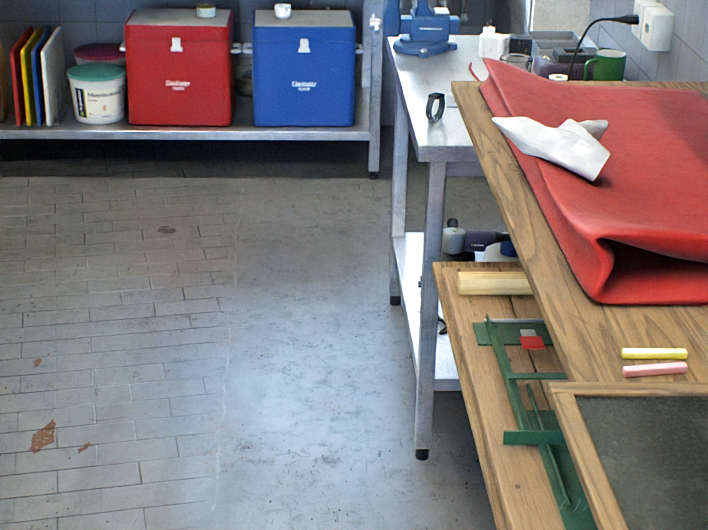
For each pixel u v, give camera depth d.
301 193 4.876
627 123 2.387
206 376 3.575
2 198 4.763
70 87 5.394
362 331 3.844
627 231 1.660
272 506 3.018
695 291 1.701
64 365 3.617
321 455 3.221
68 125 4.936
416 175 5.082
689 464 1.335
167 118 4.937
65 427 3.320
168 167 5.106
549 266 1.809
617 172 2.128
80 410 3.397
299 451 3.236
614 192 2.020
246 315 3.925
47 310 3.929
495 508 1.983
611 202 1.959
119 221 4.586
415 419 3.186
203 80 4.875
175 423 3.346
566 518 1.911
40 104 4.869
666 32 2.972
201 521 2.959
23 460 3.176
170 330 3.824
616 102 2.503
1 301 3.980
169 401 3.449
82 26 5.401
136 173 5.035
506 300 2.593
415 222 4.636
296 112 4.951
